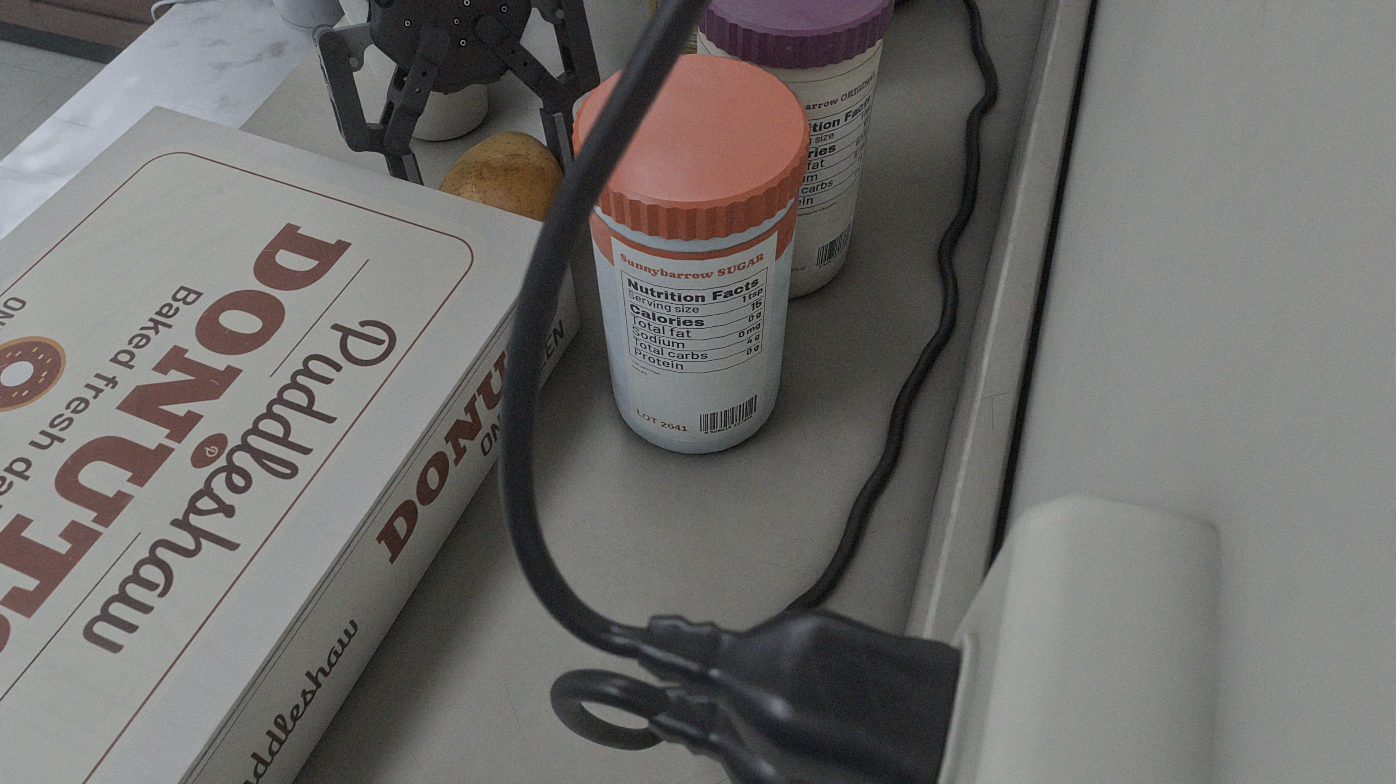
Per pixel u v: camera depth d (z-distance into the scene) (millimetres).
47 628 354
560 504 468
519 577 446
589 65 533
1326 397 124
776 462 481
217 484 389
